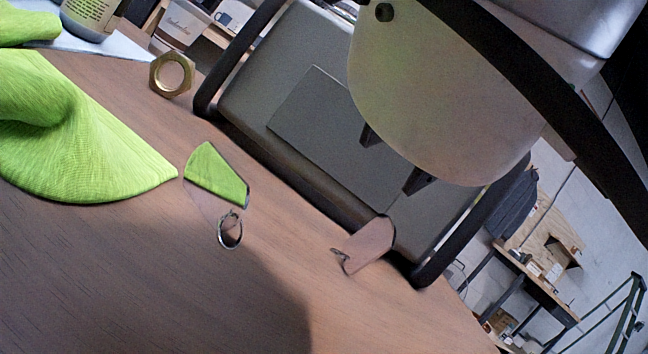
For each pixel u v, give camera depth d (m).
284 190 0.262
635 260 2.976
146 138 0.154
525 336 2.787
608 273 2.934
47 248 0.055
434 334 0.194
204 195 0.136
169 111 0.221
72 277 0.056
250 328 0.093
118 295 0.065
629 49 2.231
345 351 0.116
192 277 0.095
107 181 0.089
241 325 0.092
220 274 0.108
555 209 2.552
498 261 2.642
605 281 2.963
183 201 0.132
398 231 0.272
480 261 2.617
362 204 0.272
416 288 0.268
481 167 0.077
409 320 0.190
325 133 0.267
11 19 0.082
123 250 0.079
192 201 0.138
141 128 0.159
